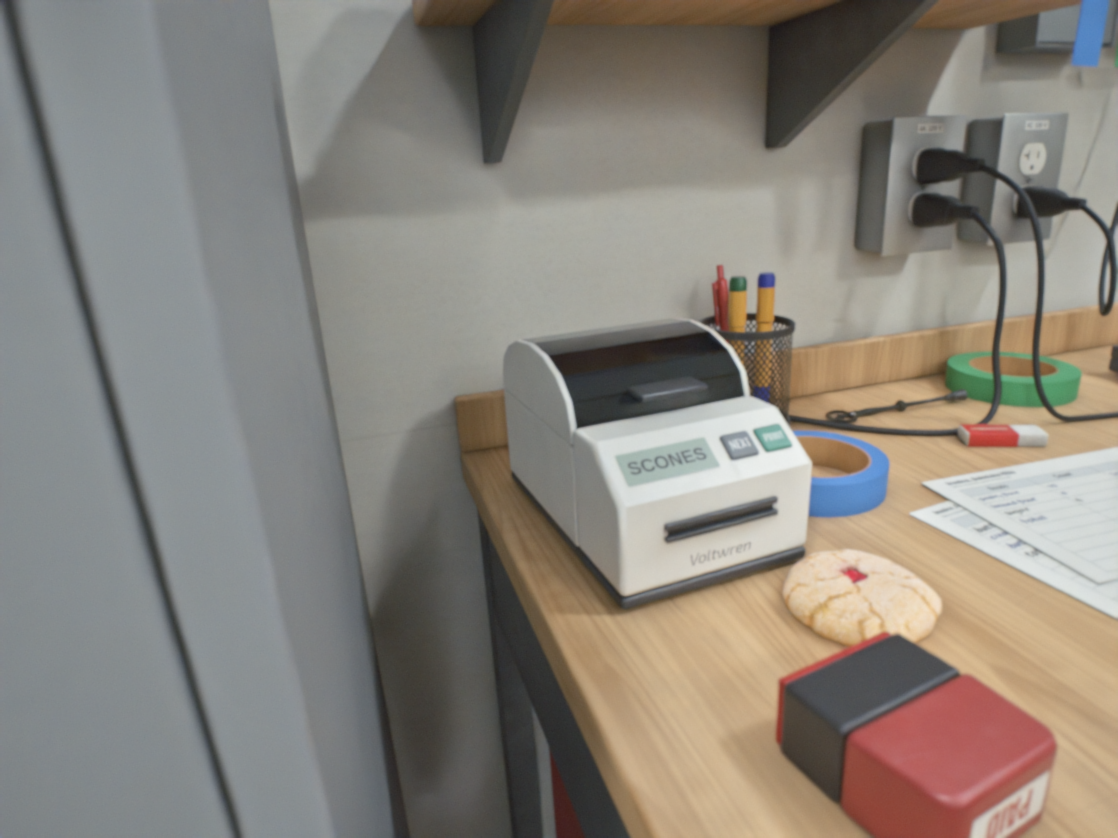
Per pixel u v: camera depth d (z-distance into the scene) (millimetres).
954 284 737
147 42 108
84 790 143
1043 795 234
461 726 722
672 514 369
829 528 453
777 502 390
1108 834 237
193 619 139
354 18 502
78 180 111
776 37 584
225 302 135
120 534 130
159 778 147
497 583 614
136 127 111
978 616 358
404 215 554
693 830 252
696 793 268
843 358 703
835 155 650
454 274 580
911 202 637
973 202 691
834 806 258
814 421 618
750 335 563
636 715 309
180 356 124
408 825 742
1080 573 384
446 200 560
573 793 439
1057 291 785
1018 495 474
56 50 105
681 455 382
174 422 127
